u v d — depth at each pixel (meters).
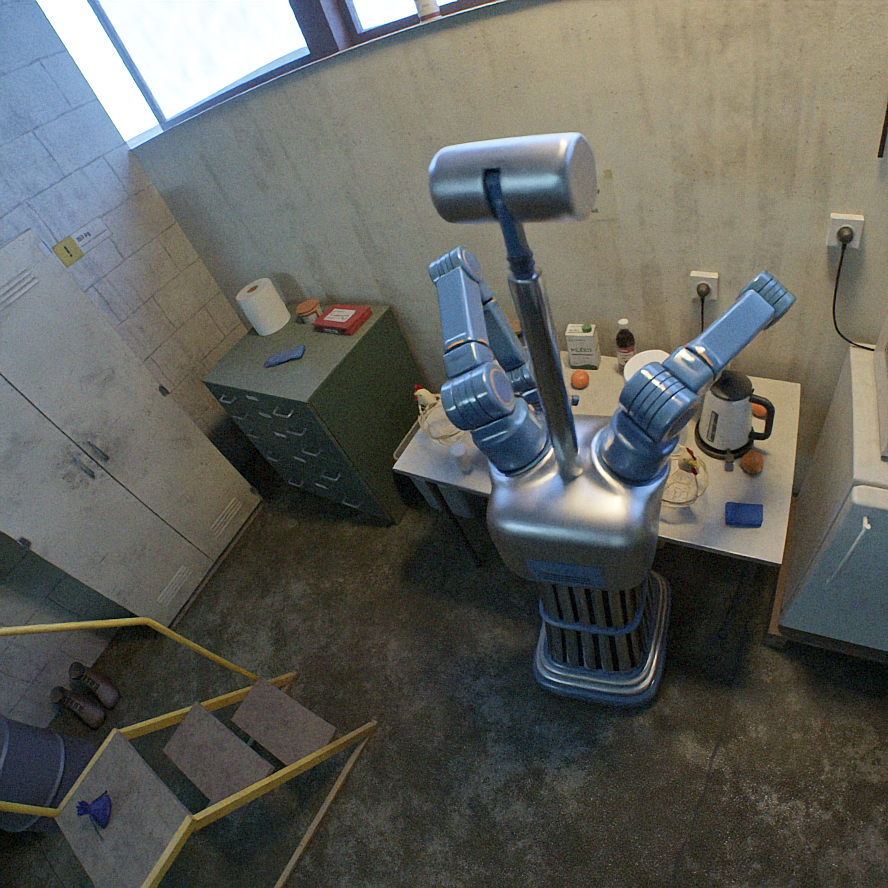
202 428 2.843
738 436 1.279
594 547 0.930
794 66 0.875
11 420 1.585
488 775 1.587
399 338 2.251
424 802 1.568
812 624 1.404
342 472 2.227
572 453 0.941
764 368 1.538
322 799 1.646
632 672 1.501
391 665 1.989
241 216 2.161
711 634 1.712
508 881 1.324
